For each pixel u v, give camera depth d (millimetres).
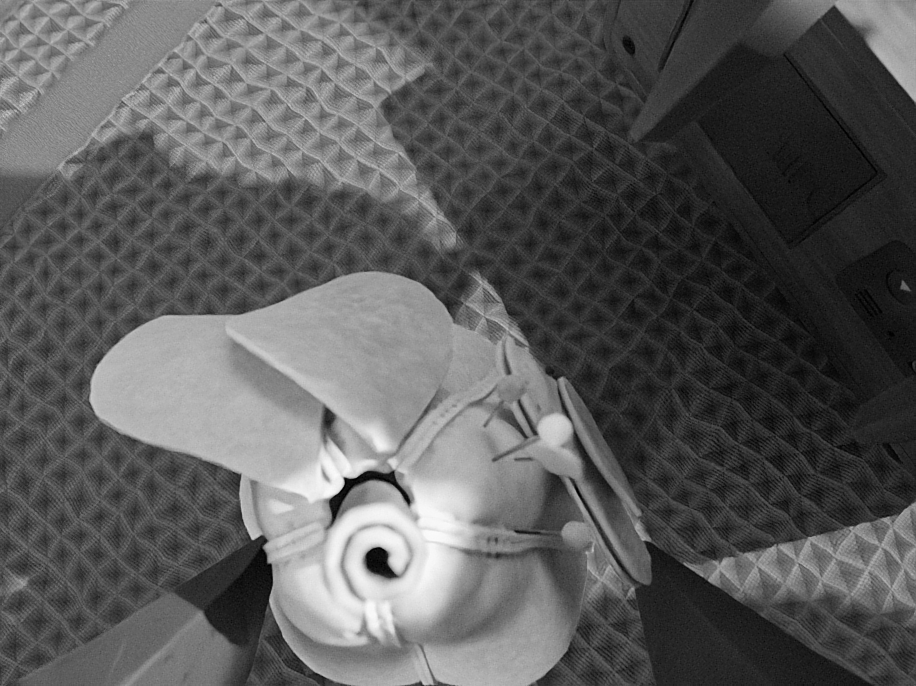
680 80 74
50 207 188
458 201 186
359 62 195
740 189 168
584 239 182
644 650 161
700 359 175
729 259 180
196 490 171
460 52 195
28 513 171
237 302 181
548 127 189
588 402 173
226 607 100
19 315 182
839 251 147
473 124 190
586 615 162
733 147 161
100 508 171
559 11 197
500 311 178
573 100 191
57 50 198
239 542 168
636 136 80
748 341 176
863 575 163
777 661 82
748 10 68
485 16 197
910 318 138
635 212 184
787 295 174
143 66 196
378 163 188
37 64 198
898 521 165
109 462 173
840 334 162
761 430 171
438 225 184
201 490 171
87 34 199
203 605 94
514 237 183
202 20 199
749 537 165
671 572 107
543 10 197
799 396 172
